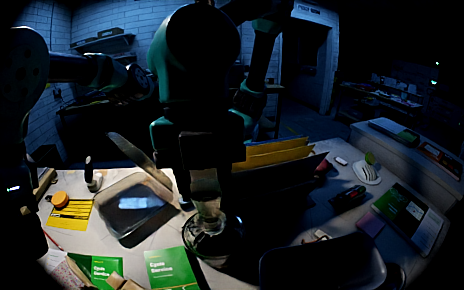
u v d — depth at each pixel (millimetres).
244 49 2387
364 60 7559
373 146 626
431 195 281
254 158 356
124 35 1660
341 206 389
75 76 184
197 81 135
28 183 55
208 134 136
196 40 124
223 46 142
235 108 748
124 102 381
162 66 136
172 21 112
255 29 435
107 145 1750
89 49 1679
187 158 135
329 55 2851
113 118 2143
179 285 181
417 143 509
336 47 2761
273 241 318
